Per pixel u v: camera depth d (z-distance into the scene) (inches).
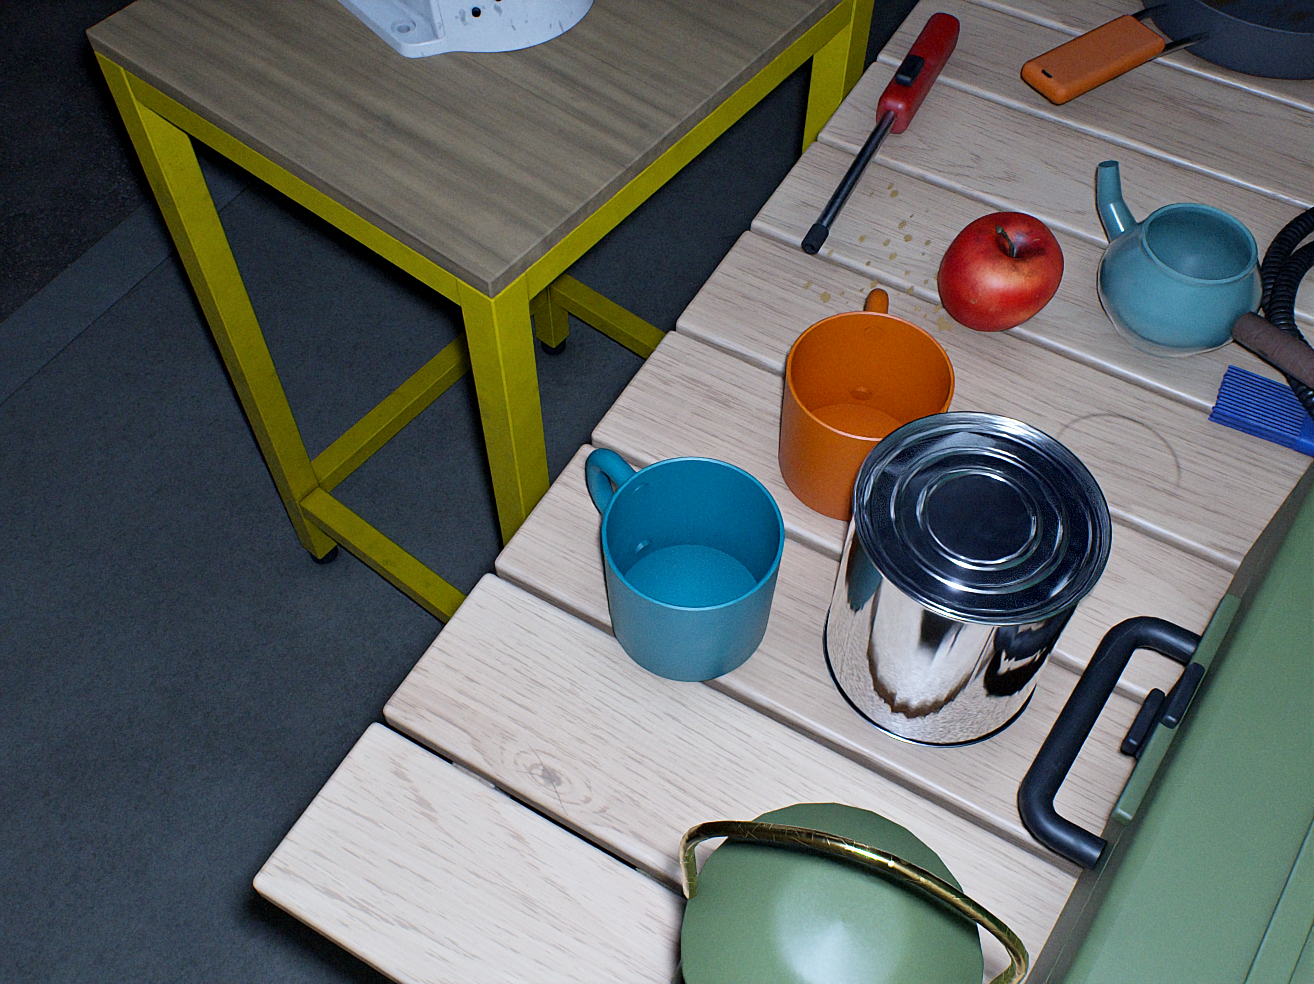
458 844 22.05
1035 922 21.33
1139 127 32.63
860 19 38.58
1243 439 27.02
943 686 21.17
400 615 55.90
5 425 61.75
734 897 15.51
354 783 22.67
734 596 24.57
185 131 38.18
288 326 65.38
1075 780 22.74
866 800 22.52
